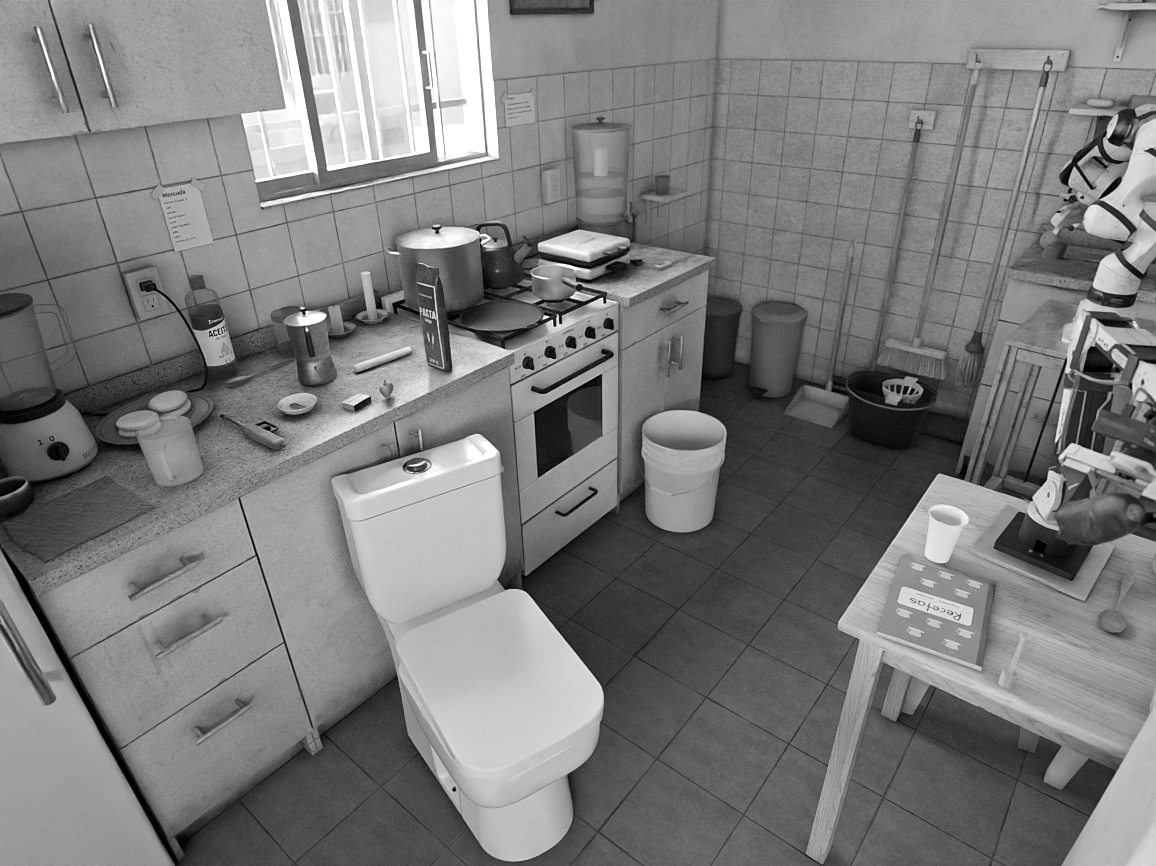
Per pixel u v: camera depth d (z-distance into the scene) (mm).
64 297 1606
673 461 2504
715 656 2147
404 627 1727
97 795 1375
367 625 1869
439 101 2387
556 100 2627
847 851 1628
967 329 3143
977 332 3033
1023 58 2614
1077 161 2369
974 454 2289
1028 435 2709
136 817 1458
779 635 2214
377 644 1920
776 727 1925
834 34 3007
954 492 1577
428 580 1718
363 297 2216
